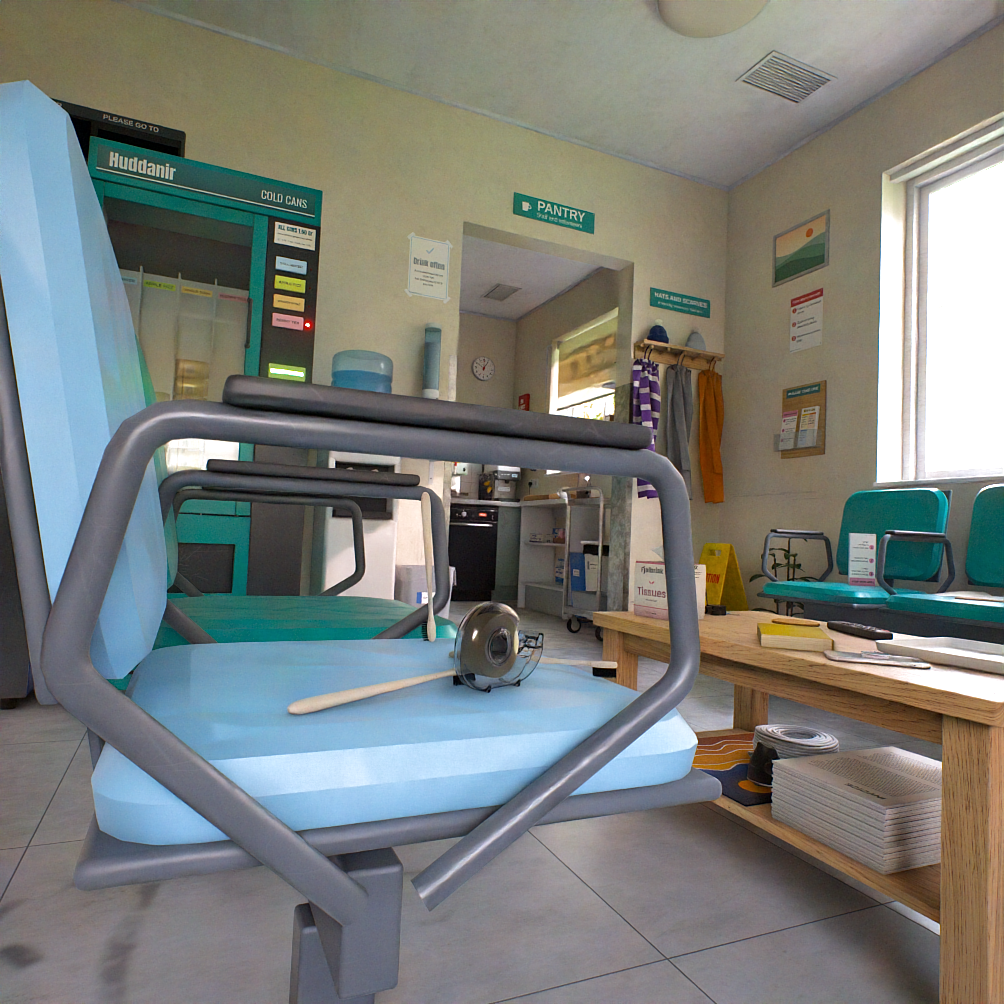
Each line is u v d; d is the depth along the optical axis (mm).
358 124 3326
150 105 2960
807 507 3563
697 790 546
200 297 2595
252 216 2420
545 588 5540
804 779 1118
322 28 3047
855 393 3342
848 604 2480
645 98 3430
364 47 3155
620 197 3932
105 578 355
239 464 879
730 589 3841
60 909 1053
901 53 3044
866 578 2771
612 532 3994
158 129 2929
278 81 3180
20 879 1135
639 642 1516
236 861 408
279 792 422
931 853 1023
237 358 2643
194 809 371
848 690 1033
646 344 3884
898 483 3077
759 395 3916
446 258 3491
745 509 3962
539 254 5376
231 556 2374
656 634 1399
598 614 1600
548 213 3735
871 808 1008
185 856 398
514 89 3405
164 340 2542
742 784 1322
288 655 731
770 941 1051
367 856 462
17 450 377
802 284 3681
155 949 965
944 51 3014
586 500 4226
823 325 3539
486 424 430
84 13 2868
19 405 381
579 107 3525
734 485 4055
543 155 3736
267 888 1141
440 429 431
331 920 464
